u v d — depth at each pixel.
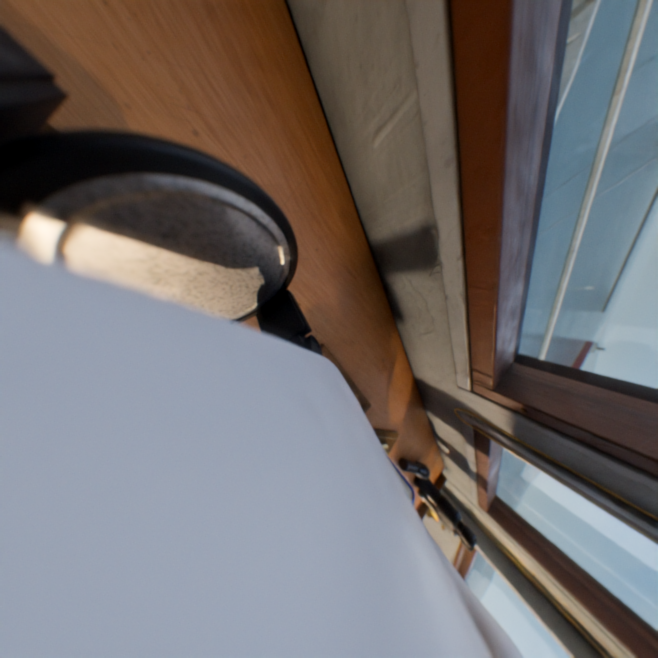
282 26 0.145
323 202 0.200
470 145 0.110
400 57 0.114
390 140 0.148
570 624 0.546
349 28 0.124
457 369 0.257
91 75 0.106
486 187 0.116
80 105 0.107
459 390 0.286
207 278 0.063
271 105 0.155
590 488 0.201
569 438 0.183
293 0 0.140
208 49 0.128
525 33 0.084
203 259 0.056
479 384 0.243
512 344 0.220
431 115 0.114
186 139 0.134
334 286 0.236
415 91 0.118
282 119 0.161
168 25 0.116
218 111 0.139
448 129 0.112
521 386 0.219
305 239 0.200
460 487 0.760
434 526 0.968
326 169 0.192
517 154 0.108
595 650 0.505
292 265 0.085
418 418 0.481
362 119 0.155
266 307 0.105
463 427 0.359
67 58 0.101
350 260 0.239
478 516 0.759
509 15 0.077
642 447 0.144
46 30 0.096
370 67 0.129
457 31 0.089
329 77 0.155
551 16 0.091
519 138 0.105
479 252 0.143
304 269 0.208
